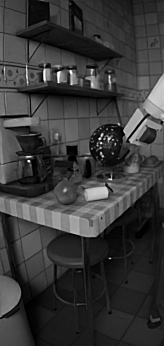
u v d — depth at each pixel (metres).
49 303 1.274
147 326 1.055
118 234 2.098
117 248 1.866
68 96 1.425
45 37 1.086
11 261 1.061
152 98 0.585
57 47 1.277
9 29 0.962
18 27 1.005
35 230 1.288
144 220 2.095
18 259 1.188
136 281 1.442
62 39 1.143
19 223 1.180
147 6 2.095
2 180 0.933
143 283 1.414
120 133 0.981
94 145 1.003
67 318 1.155
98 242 1.098
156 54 2.218
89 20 1.523
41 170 0.862
